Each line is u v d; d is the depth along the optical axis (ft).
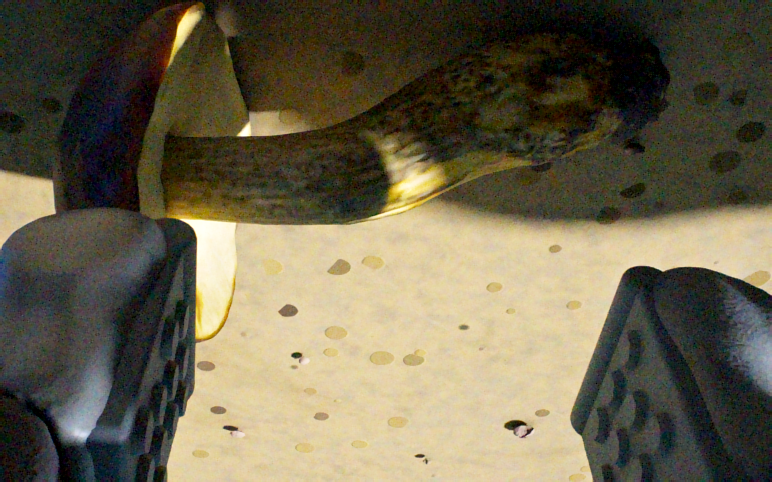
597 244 0.446
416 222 0.434
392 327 0.497
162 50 0.280
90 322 0.192
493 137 0.319
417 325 0.496
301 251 0.449
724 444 0.193
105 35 0.353
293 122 0.387
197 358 0.518
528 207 0.427
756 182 0.415
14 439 0.165
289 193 0.313
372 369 0.528
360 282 0.468
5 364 0.183
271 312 0.486
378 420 0.571
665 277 0.233
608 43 0.341
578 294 0.476
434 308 0.484
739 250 0.450
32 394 0.175
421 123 0.316
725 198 0.423
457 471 0.622
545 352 0.515
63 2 0.341
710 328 0.216
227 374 0.530
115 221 0.218
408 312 0.487
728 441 0.193
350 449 0.598
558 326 0.497
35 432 0.168
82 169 0.284
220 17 0.347
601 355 0.248
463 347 0.511
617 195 0.421
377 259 0.454
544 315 0.489
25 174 0.408
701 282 0.231
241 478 0.628
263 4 0.343
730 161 0.405
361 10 0.345
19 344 0.187
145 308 0.202
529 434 0.572
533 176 0.412
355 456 0.605
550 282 0.468
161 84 0.281
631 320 0.234
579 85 0.329
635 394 0.223
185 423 0.572
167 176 0.315
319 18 0.348
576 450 0.601
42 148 0.397
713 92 0.376
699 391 0.205
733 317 0.220
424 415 0.567
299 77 0.369
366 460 0.610
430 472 0.623
